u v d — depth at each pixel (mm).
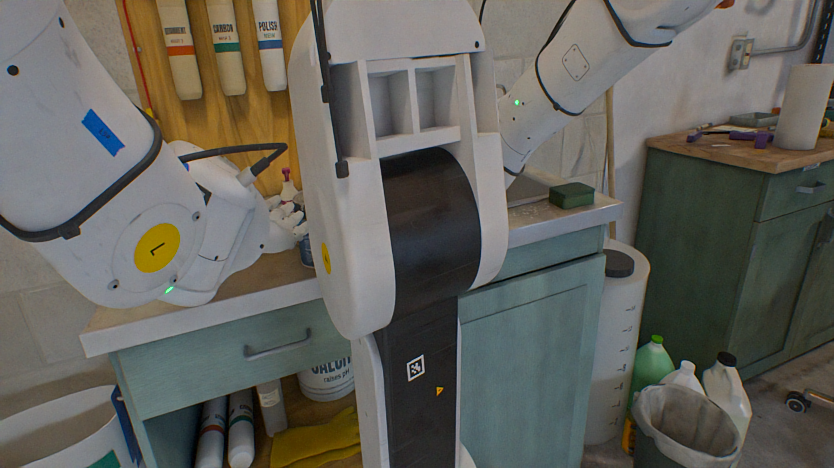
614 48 389
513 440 1084
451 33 395
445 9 387
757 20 1721
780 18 1769
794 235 1450
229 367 738
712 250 1495
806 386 1643
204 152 267
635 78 1574
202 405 1128
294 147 1174
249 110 1104
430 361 486
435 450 541
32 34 162
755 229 1350
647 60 1570
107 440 923
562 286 988
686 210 1568
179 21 932
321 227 411
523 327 976
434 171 413
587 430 1439
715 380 1381
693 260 1571
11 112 166
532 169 1253
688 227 1571
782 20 1777
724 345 1505
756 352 1595
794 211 1403
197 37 1014
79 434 1038
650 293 1784
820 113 1316
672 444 1087
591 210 928
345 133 399
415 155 432
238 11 1030
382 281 367
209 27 1017
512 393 1029
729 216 1421
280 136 1152
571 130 1542
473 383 969
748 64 1718
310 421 1077
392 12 361
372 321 385
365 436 552
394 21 363
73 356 1141
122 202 214
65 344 1125
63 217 195
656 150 1655
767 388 1646
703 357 1589
